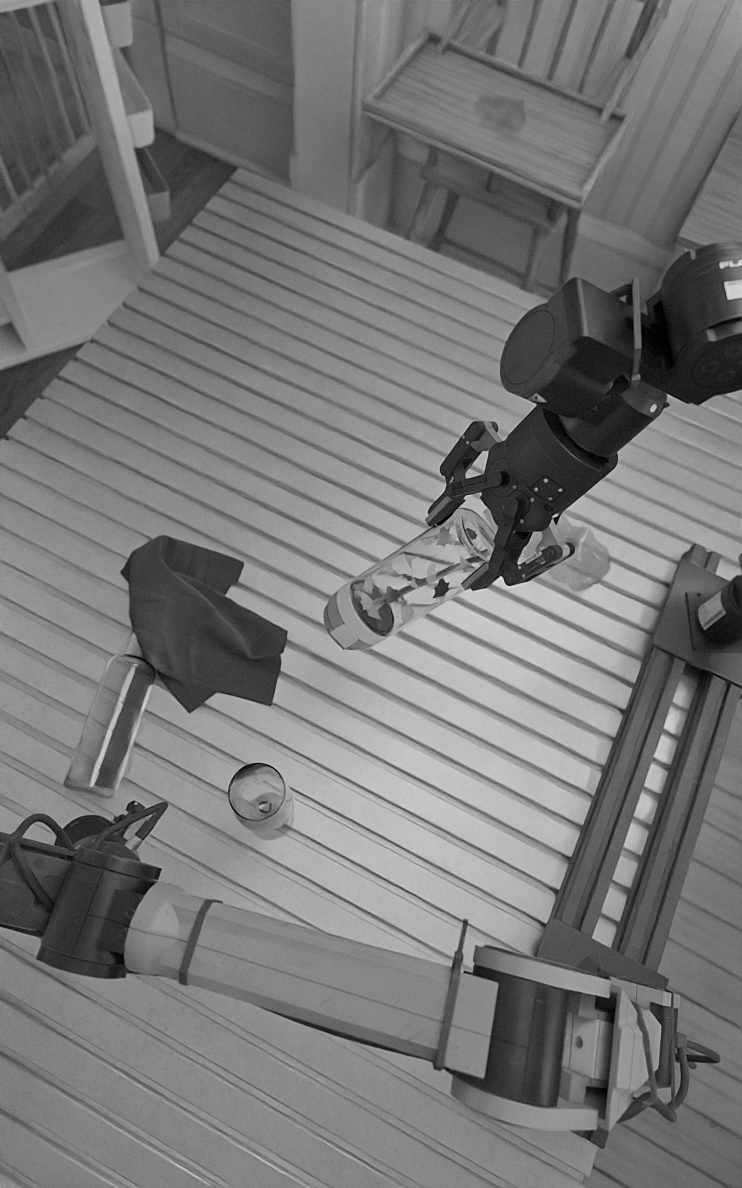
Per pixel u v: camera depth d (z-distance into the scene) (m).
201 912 0.442
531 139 1.278
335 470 1.016
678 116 1.600
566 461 0.504
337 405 1.067
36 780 0.829
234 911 0.446
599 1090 0.448
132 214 1.773
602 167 1.243
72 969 0.433
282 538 0.969
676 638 0.906
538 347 0.446
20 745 0.841
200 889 0.797
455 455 0.604
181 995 0.767
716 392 0.442
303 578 0.949
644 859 0.831
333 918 0.796
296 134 1.812
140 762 0.844
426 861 0.836
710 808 1.617
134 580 0.886
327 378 1.091
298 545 0.967
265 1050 0.752
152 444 1.010
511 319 1.148
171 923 0.440
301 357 1.087
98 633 0.900
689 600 0.922
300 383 1.069
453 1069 0.398
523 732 0.905
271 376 1.085
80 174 2.214
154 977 0.762
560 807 0.861
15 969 0.754
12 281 1.995
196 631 0.896
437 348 1.114
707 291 0.409
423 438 1.048
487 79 1.332
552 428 0.504
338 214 1.207
